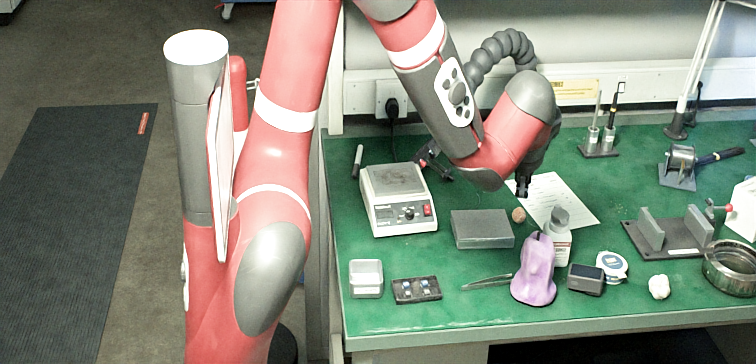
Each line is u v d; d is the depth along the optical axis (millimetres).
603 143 1951
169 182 3245
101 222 2991
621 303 1493
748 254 1576
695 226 1659
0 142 3470
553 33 2025
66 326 2521
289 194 1110
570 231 1682
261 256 1037
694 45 2101
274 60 1126
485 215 1678
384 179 1709
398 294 1489
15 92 3871
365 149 1942
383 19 952
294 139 1172
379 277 1527
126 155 3400
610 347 2524
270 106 1149
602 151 1952
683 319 1491
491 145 1179
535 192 1803
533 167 1373
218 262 937
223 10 4669
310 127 1185
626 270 1577
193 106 930
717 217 1742
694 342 2555
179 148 970
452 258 1592
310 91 1143
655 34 2068
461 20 1972
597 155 1937
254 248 1041
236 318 1043
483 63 1710
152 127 3615
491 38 1734
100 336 2490
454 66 1036
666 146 2000
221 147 944
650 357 2099
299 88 1132
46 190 3161
